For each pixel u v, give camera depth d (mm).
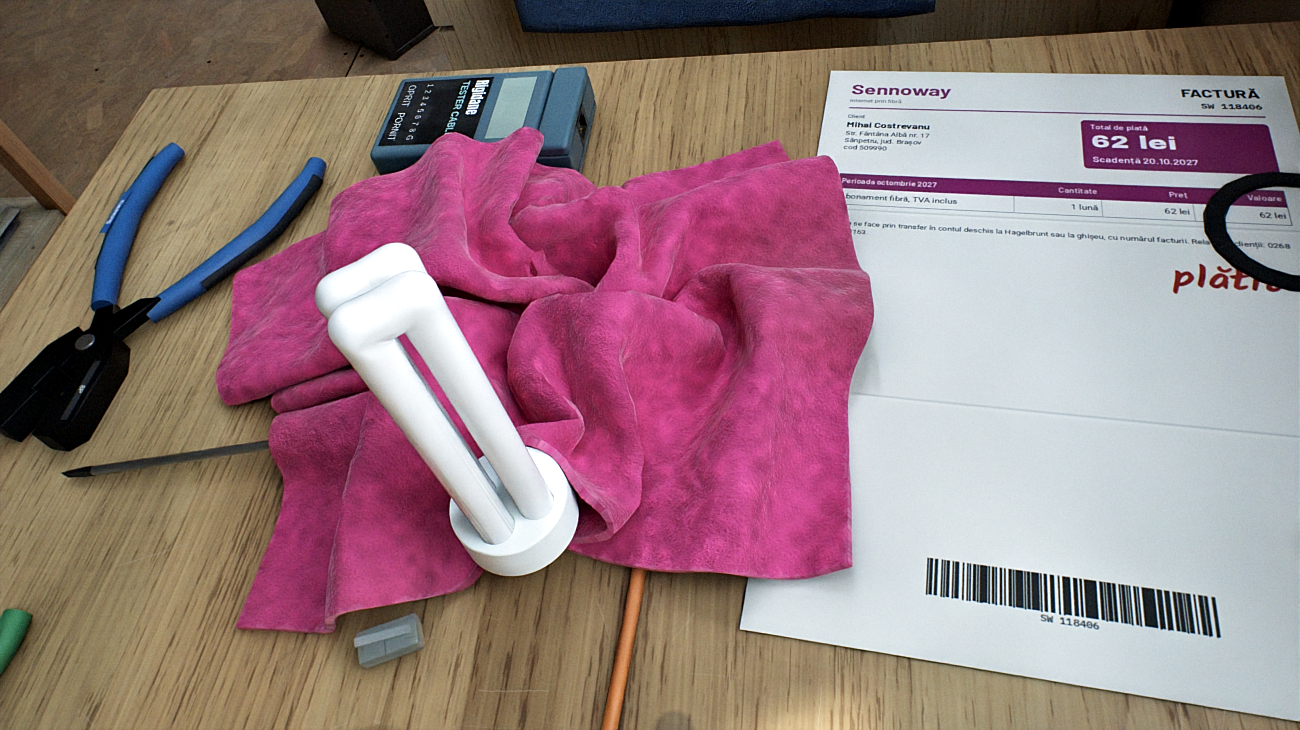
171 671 341
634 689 312
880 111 466
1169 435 337
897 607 314
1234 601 299
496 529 301
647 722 305
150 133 555
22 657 354
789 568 325
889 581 320
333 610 316
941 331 380
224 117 553
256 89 566
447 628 335
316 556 358
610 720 302
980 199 421
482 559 312
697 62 515
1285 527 311
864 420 360
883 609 314
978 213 416
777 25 759
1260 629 293
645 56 798
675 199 403
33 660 353
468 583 341
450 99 483
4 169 1845
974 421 353
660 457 355
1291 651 287
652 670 315
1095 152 428
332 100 547
